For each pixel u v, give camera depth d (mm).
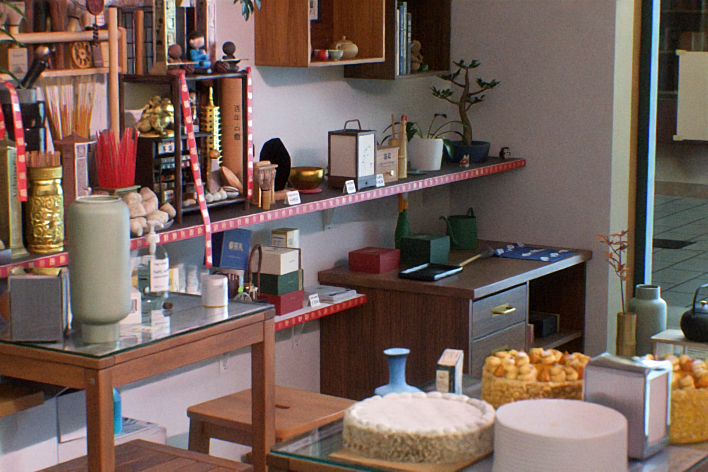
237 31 4633
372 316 5018
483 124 5669
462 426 2554
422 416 2636
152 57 4248
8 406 3449
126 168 3992
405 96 5460
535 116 5556
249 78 4280
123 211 3354
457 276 5014
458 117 5719
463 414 2649
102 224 3324
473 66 5442
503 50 5589
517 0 5535
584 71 5436
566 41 5457
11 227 3584
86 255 3334
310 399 4168
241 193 4341
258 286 4614
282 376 4980
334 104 5095
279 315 4656
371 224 5346
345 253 5225
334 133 4750
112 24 3951
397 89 5412
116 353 3319
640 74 5553
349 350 5081
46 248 3639
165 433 4026
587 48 5419
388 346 5000
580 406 2546
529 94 5557
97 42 3936
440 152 5238
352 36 5002
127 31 4230
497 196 5677
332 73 5070
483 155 5466
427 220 5661
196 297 3872
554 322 5494
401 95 5437
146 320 3611
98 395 3291
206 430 4065
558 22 5464
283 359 4977
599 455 2406
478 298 4910
